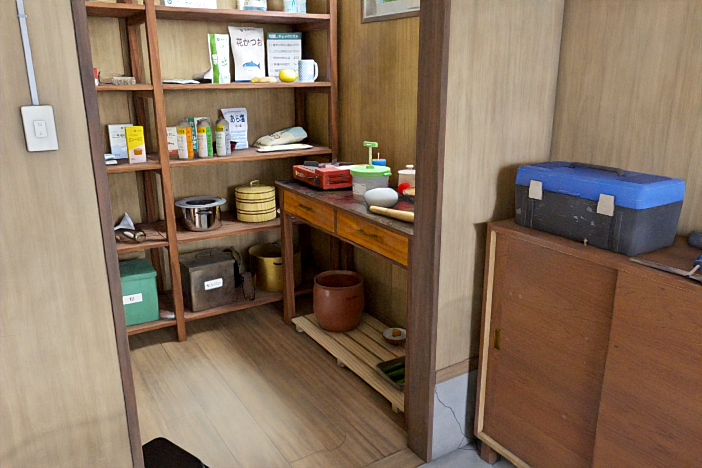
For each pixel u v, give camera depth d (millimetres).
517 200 1767
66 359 1266
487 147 1817
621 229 1480
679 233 1645
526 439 1839
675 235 1655
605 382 1525
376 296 3125
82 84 1152
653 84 1643
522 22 1770
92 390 1314
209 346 2896
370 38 2802
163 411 2342
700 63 1526
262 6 2835
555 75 1909
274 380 2573
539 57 1847
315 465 2016
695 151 1572
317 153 3119
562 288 1623
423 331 1912
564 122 1920
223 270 3040
